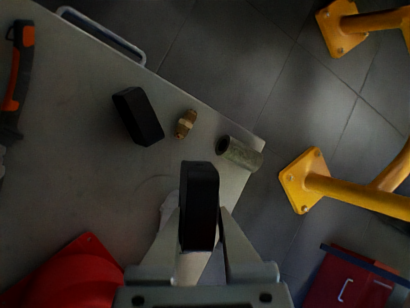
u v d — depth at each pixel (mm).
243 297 183
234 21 1463
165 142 463
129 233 456
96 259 421
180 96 464
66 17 1177
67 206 417
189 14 1373
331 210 1851
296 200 1691
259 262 216
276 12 1549
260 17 1516
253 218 1631
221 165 504
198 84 1428
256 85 1549
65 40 393
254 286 191
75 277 368
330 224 1862
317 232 1826
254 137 522
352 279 1689
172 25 1349
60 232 417
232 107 1510
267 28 1538
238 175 518
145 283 199
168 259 221
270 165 1635
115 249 450
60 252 415
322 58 1697
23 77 356
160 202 470
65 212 417
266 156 1619
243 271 202
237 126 507
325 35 1663
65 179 413
